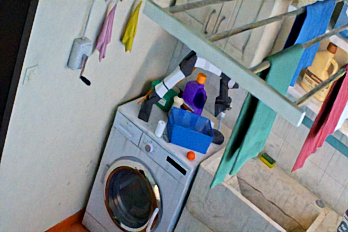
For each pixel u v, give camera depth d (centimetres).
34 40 279.8
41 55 290.3
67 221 401.7
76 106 342.2
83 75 332.5
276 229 335.2
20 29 268.4
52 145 340.0
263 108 163.5
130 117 372.5
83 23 307.9
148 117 378.1
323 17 238.0
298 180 385.0
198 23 368.3
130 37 344.3
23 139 311.8
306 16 211.4
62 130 341.6
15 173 320.6
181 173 359.8
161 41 394.3
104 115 376.5
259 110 158.7
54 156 347.9
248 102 160.7
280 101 135.6
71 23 298.8
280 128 385.0
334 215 371.3
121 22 339.7
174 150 362.1
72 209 401.9
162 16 148.0
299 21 220.3
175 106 386.7
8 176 316.0
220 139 388.1
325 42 359.0
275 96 136.1
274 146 389.7
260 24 176.1
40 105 310.4
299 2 342.4
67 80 321.1
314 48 249.9
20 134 307.2
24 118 303.5
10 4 269.0
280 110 136.0
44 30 282.7
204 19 366.4
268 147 392.1
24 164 324.1
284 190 377.2
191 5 163.4
